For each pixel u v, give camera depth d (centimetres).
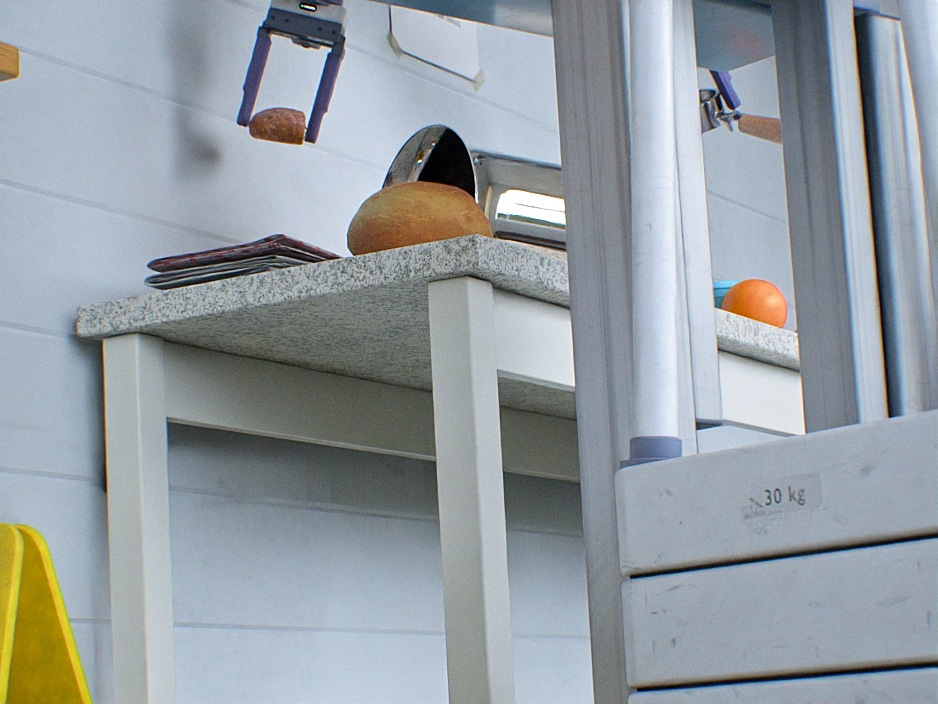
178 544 244.3
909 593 146.7
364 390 265.5
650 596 164.4
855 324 197.1
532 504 309.6
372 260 214.3
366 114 287.1
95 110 241.9
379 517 277.7
